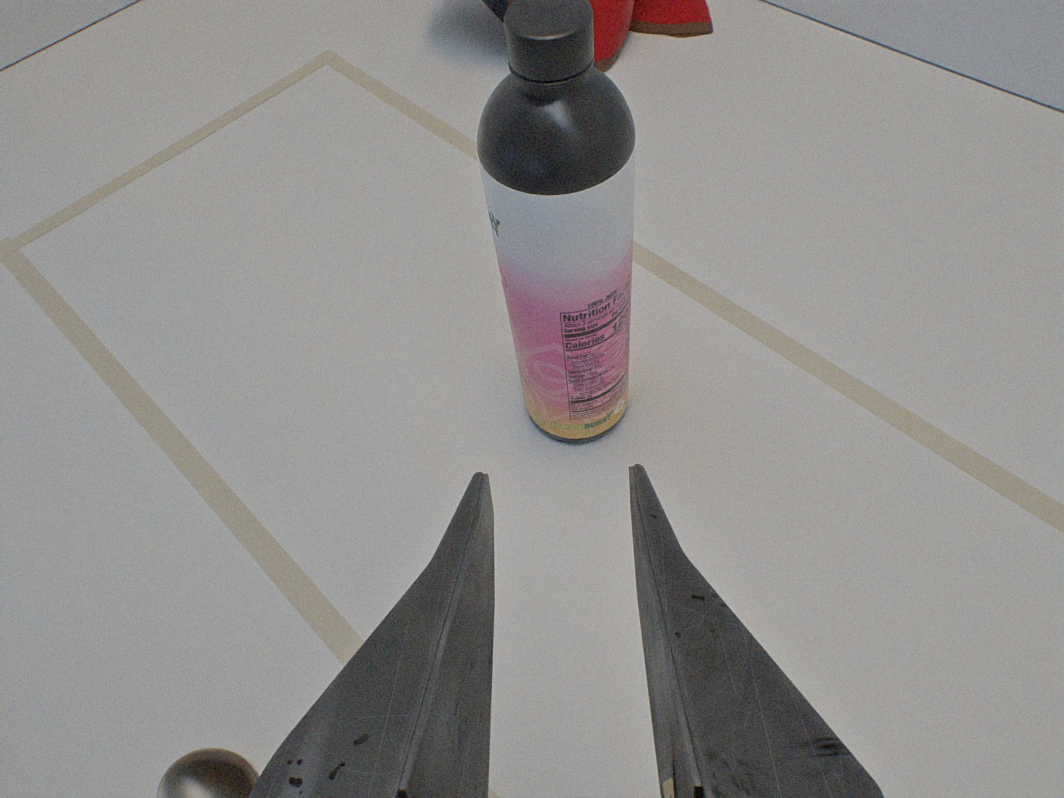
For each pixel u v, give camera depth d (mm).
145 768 305
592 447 368
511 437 376
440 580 126
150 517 369
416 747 99
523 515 351
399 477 369
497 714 304
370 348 416
